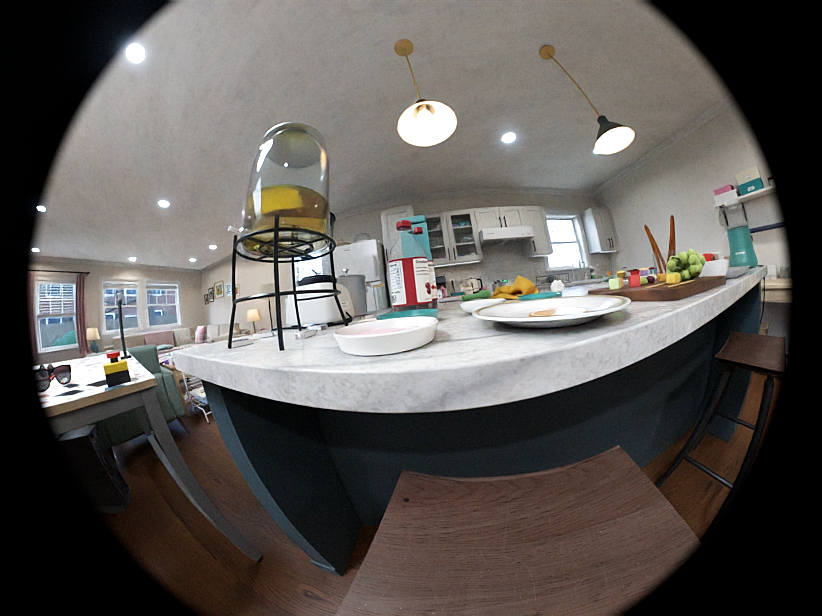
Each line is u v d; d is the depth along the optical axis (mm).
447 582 61
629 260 1848
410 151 1711
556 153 1556
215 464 571
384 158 1782
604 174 1695
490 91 916
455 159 1886
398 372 124
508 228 2164
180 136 548
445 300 2131
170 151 591
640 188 1289
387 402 125
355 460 445
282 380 138
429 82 875
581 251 2484
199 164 931
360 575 68
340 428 447
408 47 569
